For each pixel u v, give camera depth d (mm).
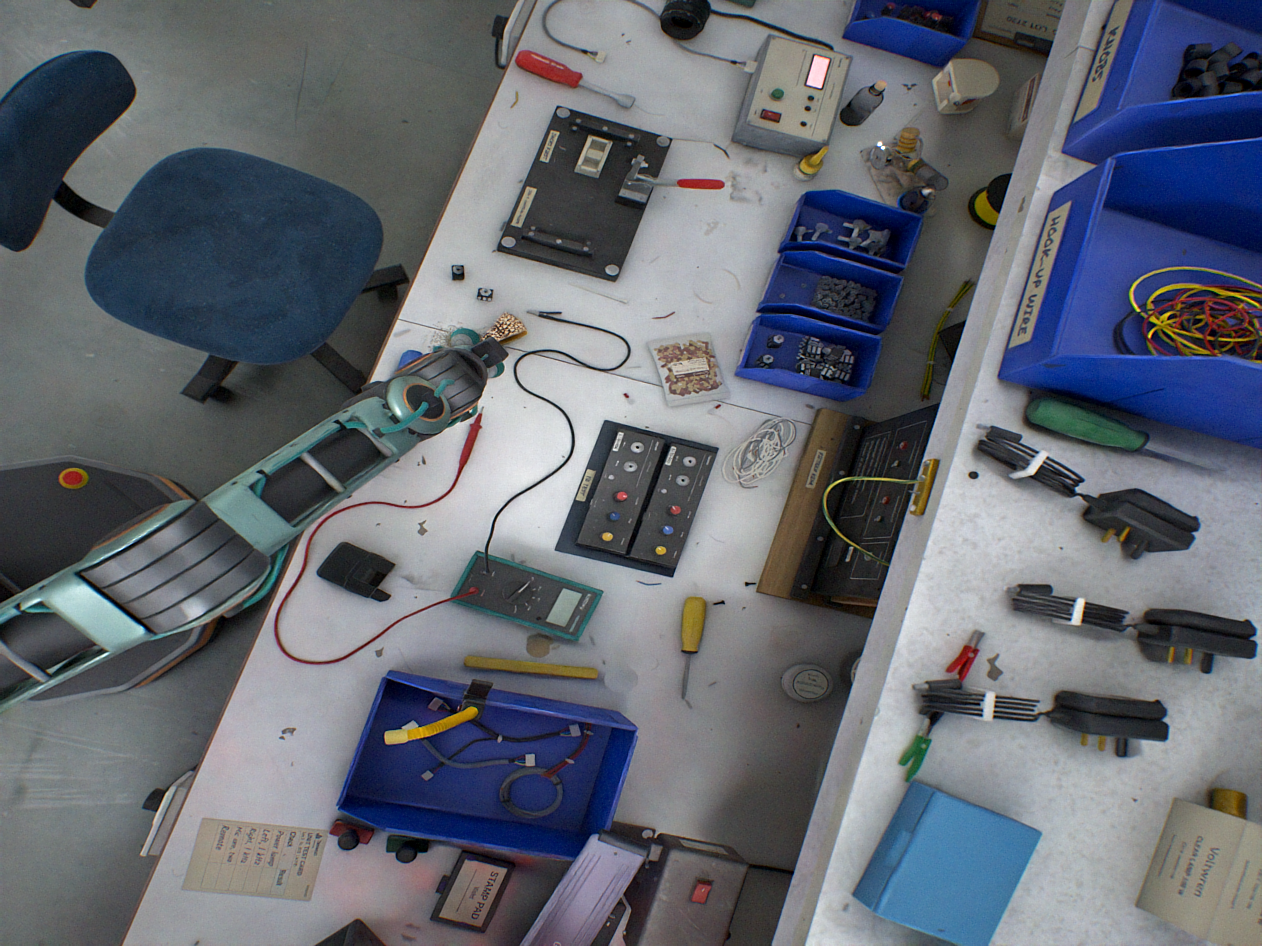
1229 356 610
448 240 1292
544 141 1310
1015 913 690
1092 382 706
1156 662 735
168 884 1126
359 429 782
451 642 1217
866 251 1383
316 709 1180
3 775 1854
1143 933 703
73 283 2005
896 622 718
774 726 1268
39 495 1697
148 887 1123
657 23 1387
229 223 1603
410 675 1179
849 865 675
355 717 1186
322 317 1614
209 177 1610
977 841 652
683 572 1278
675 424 1306
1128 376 677
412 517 1232
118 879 1860
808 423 1337
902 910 637
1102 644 730
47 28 2072
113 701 1903
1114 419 732
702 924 882
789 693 1260
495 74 2222
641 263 1331
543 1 1364
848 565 1184
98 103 1397
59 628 661
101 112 1417
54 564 1685
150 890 1122
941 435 778
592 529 1233
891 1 1447
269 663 1179
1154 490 756
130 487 1723
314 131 2134
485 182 1312
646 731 1240
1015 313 759
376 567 1192
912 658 705
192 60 2113
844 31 1424
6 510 1685
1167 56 811
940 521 724
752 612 1285
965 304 1402
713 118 1380
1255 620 754
